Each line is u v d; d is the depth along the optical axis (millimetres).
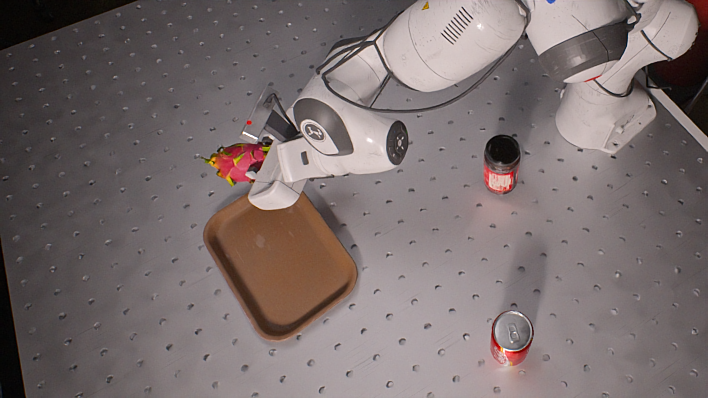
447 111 1264
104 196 1150
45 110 1265
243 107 1270
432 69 663
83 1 2458
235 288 1027
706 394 952
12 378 1540
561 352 988
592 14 627
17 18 2403
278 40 1377
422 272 1065
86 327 1010
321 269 1065
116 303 1033
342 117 821
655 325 1013
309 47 1365
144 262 1075
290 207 1134
